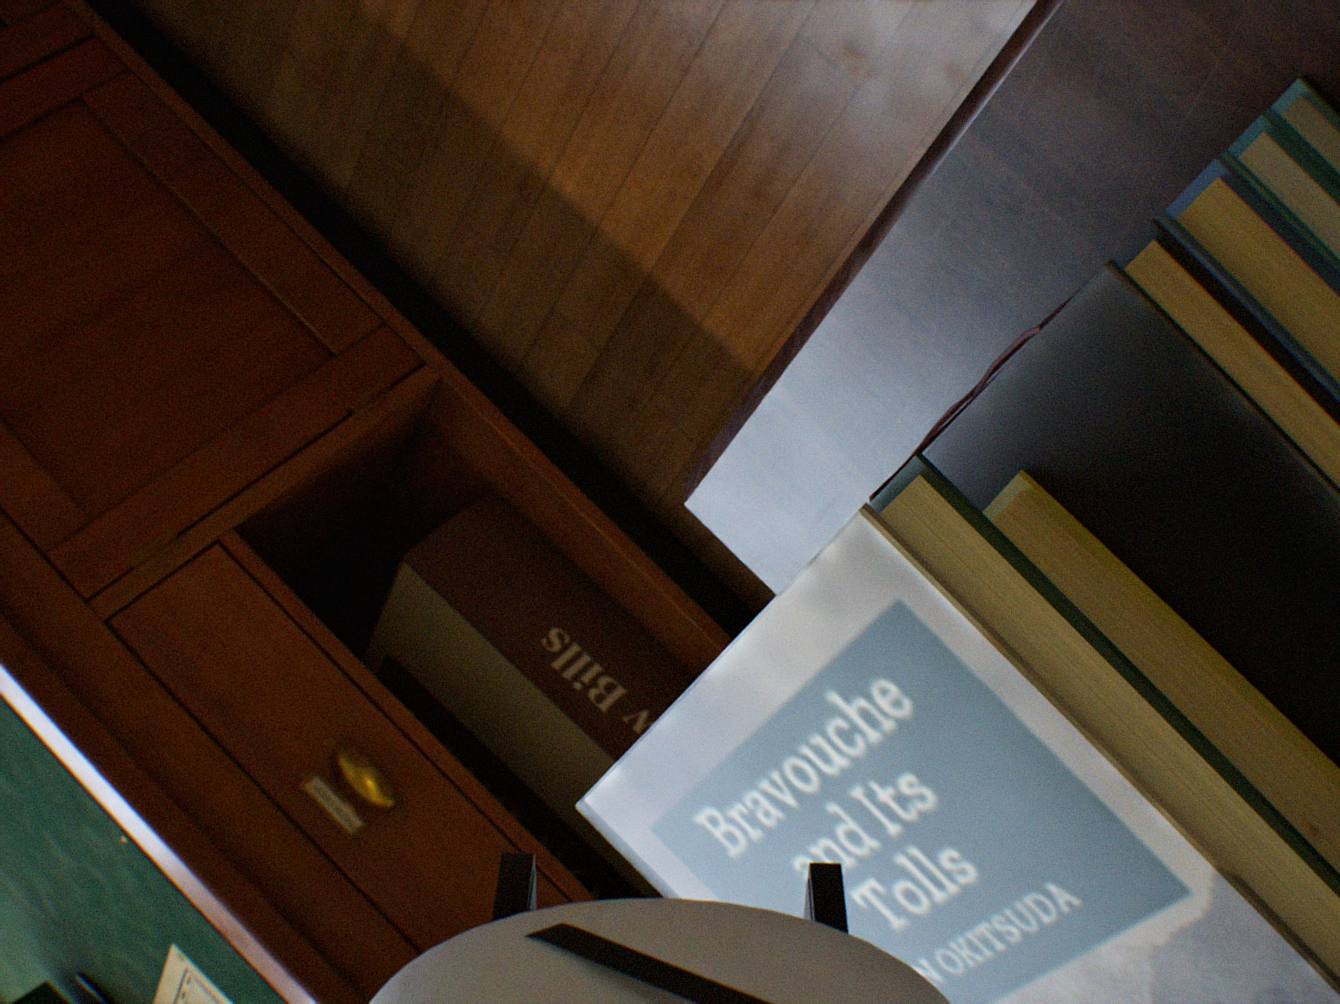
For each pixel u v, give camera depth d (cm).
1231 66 39.9
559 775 181.2
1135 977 34.0
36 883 172.6
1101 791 31.9
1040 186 44.9
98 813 150.6
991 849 34.6
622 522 185.1
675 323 170.5
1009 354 42.6
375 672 192.9
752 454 56.5
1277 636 35.1
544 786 184.1
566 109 164.3
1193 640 36.2
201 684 155.7
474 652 178.7
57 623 153.5
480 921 154.3
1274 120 37.7
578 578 183.0
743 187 156.4
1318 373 34.1
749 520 58.2
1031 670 31.7
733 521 58.7
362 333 180.1
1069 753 31.9
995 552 33.1
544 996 19.0
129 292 173.4
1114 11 41.0
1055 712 31.6
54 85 181.4
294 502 173.7
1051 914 34.5
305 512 179.3
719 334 167.7
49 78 181.6
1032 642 32.7
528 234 176.3
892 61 140.0
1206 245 35.5
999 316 47.8
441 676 185.0
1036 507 36.9
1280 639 35.1
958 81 137.3
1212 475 34.1
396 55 174.2
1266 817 32.4
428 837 156.4
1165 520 35.4
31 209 174.0
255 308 177.9
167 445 166.8
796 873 39.0
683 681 180.6
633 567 178.4
